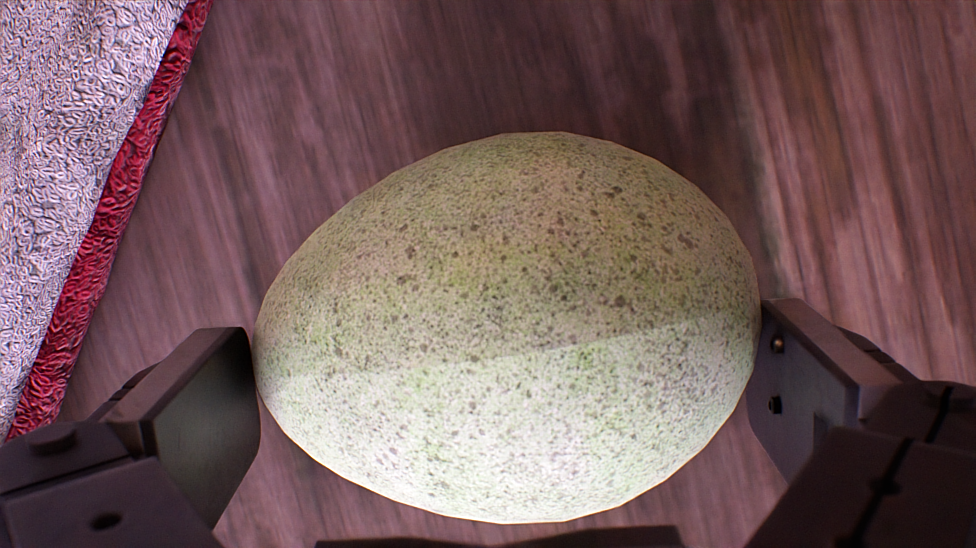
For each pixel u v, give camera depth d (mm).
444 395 102
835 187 149
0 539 83
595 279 100
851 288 151
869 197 149
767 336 121
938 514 57
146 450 96
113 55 134
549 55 152
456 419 102
